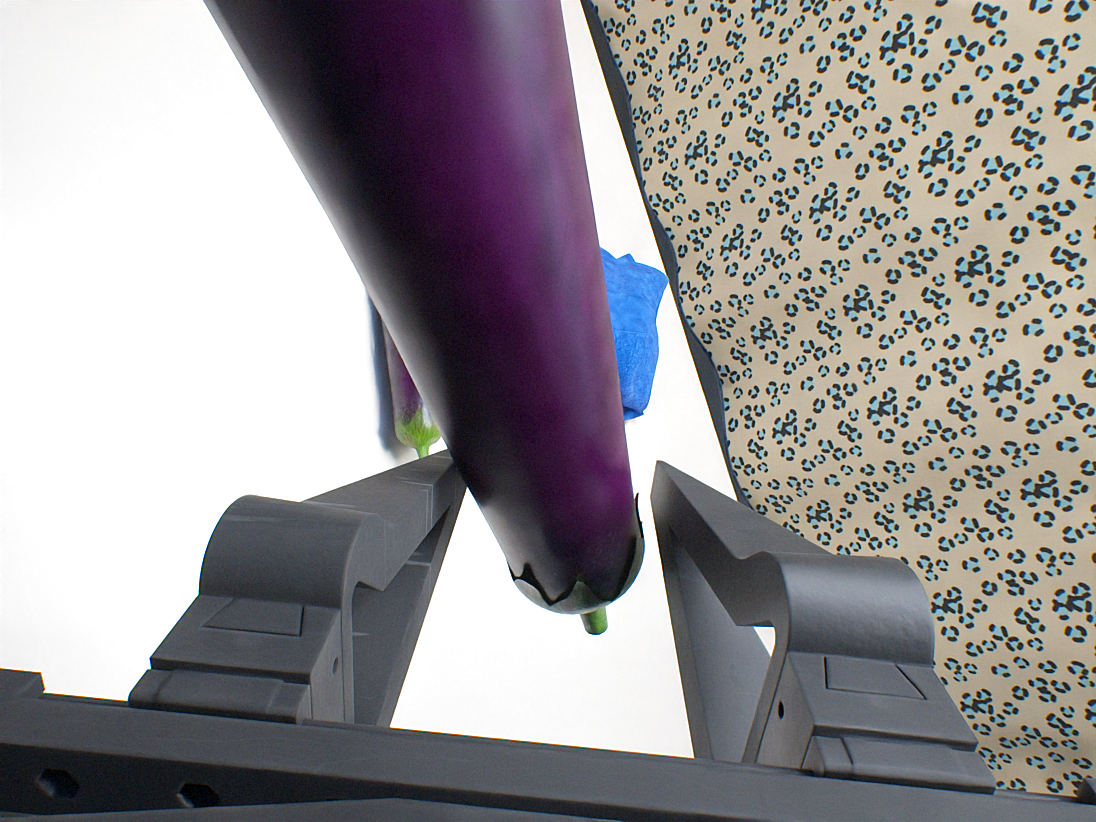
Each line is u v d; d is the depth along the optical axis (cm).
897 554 70.9
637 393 65.3
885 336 67.9
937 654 69.4
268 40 8.7
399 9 8.3
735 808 7.5
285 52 8.8
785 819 7.4
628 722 60.5
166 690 8.2
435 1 8.3
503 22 8.8
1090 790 8.2
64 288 38.3
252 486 43.0
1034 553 62.9
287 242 47.9
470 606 51.9
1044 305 58.8
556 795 7.5
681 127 74.8
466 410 12.6
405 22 8.4
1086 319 56.5
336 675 9.7
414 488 13.4
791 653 9.5
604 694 59.2
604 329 12.7
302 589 9.6
